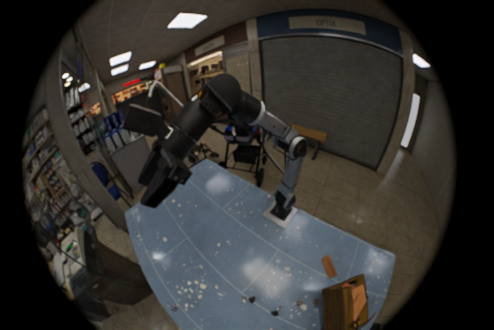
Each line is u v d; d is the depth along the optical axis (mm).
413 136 1575
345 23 733
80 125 1308
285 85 2279
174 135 173
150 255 448
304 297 277
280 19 1378
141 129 128
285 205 499
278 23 1463
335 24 870
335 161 2090
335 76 1534
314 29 1184
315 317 186
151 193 151
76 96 944
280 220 579
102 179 1263
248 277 388
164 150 187
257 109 232
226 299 314
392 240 660
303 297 278
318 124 2264
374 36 520
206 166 1010
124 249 1022
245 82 2868
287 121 2715
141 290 547
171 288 332
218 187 815
